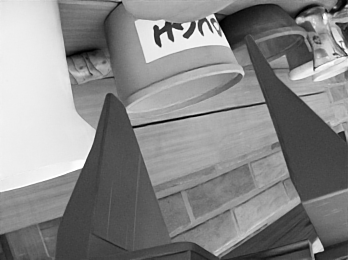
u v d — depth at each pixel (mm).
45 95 219
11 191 375
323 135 105
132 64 310
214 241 685
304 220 612
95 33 366
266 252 101
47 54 228
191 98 414
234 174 789
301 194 99
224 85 393
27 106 209
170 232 624
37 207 390
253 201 802
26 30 218
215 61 306
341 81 1464
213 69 299
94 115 483
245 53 532
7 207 365
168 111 412
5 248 387
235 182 783
